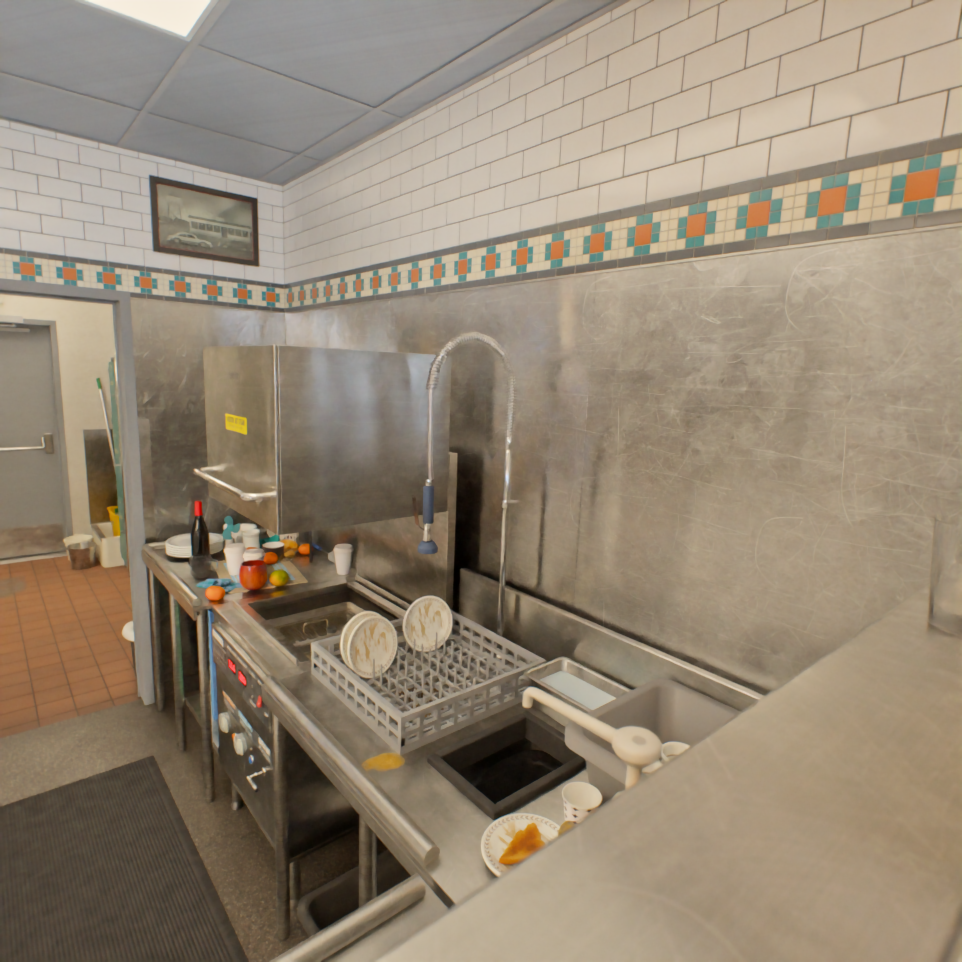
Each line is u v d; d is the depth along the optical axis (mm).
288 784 1880
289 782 1881
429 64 1876
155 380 2939
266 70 1943
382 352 1855
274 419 1674
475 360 2088
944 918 259
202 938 1875
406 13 1613
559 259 1759
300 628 2391
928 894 271
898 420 1146
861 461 1200
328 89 2070
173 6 1624
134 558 3033
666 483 1546
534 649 1904
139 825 2320
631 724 1413
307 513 1778
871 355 1172
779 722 406
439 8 1585
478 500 2139
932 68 1064
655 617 1605
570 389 1768
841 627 1254
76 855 2169
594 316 1678
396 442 1939
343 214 2711
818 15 1194
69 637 3875
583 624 1737
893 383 1147
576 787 1254
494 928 246
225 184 3003
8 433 5184
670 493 1539
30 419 5267
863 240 1166
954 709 431
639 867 280
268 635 2034
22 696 3180
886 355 1152
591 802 1244
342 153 2662
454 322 2160
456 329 2155
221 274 3056
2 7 1658
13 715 3008
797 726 402
